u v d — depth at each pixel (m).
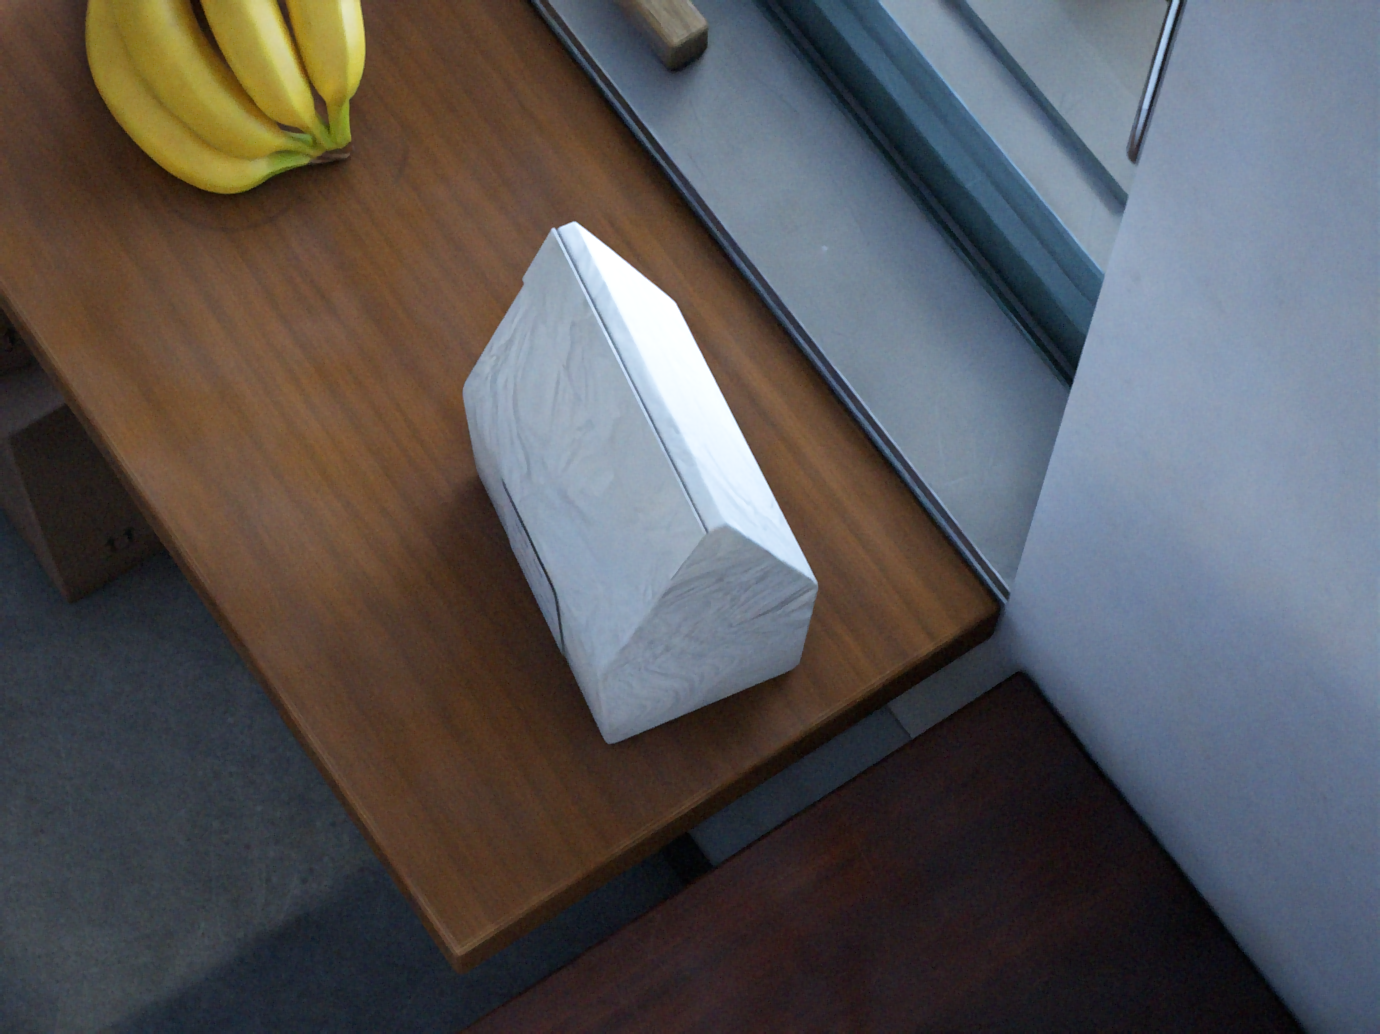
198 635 2.478
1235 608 1.226
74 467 2.300
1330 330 1.036
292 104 1.480
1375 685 1.155
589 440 1.312
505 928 1.402
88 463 2.307
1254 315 1.077
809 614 1.384
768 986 1.419
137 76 1.512
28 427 2.217
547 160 1.535
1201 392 1.147
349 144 1.518
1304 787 1.264
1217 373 1.127
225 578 1.459
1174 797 1.398
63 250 1.520
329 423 1.486
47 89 1.551
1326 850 1.280
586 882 1.418
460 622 1.450
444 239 1.521
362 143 1.540
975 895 1.434
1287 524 1.145
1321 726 1.217
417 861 1.410
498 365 1.361
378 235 1.522
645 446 1.274
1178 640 1.294
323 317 1.506
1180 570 1.253
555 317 1.312
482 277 1.513
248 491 1.474
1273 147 1.003
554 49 1.557
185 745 2.446
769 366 1.495
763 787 2.037
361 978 2.379
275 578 1.459
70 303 1.510
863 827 1.445
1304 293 1.038
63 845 2.418
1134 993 1.417
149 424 1.487
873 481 1.474
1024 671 1.479
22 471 2.265
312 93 1.550
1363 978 1.322
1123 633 1.343
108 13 1.527
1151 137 1.071
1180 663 1.306
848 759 1.824
